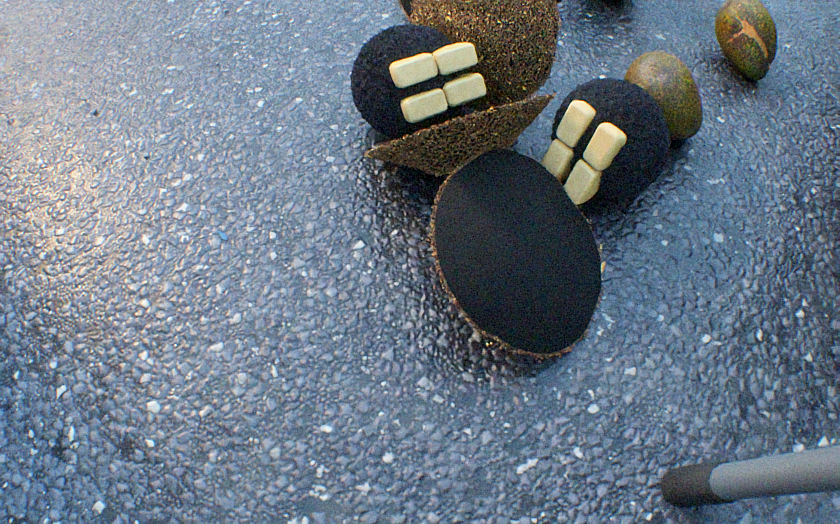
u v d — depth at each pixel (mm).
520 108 418
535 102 428
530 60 503
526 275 423
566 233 453
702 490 338
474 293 398
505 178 440
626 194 472
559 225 452
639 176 453
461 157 445
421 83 468
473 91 479
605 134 432
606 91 448
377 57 470
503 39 495
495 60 504
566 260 445
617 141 429
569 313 431
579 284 444
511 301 410
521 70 508
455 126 410
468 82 476
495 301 404
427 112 471
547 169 479
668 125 456
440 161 451
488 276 407
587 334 434
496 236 420
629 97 442
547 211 450
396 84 464
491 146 442
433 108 472
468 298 395
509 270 417
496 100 538
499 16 489
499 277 411
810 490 270
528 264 426
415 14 554
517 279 418
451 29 509
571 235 455
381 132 509
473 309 394
